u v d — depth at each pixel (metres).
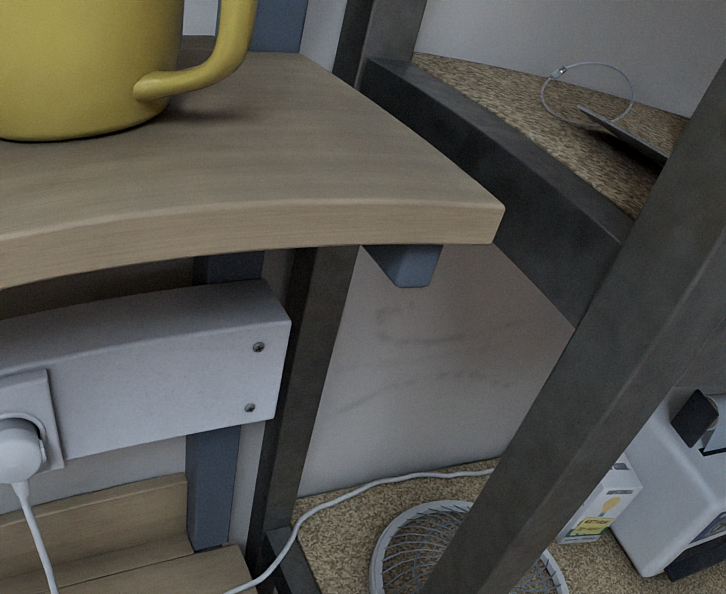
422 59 0.307
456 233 0.195
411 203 0.179
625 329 0.208
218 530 0.669
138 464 0.619
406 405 0.704
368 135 0.205
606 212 0.213
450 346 0.640
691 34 0.368
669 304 0.185
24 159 0.163
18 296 0.403
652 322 0.195
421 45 0.332
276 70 0.243
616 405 0.226
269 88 0.224
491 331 0.640
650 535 0.734
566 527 0.761
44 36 0.135
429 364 0.655
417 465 0.825
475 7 0.315
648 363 0.207
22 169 0.159
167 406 0.413
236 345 0.390
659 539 0.722
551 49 0.354
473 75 0.306
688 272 0.173
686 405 0.650
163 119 0.190
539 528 0.305
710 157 0.148
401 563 0.725
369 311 0.557
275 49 0.266
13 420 0.350
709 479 0.647
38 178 0.156
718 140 0.143
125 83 0.159
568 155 0.245
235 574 0.681
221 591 0.668
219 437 0.544
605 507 0.722
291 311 0.482
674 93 0.412
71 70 0.146
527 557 0.335
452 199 0.184
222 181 0.165
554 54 0.359
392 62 0.289
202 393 0.416
